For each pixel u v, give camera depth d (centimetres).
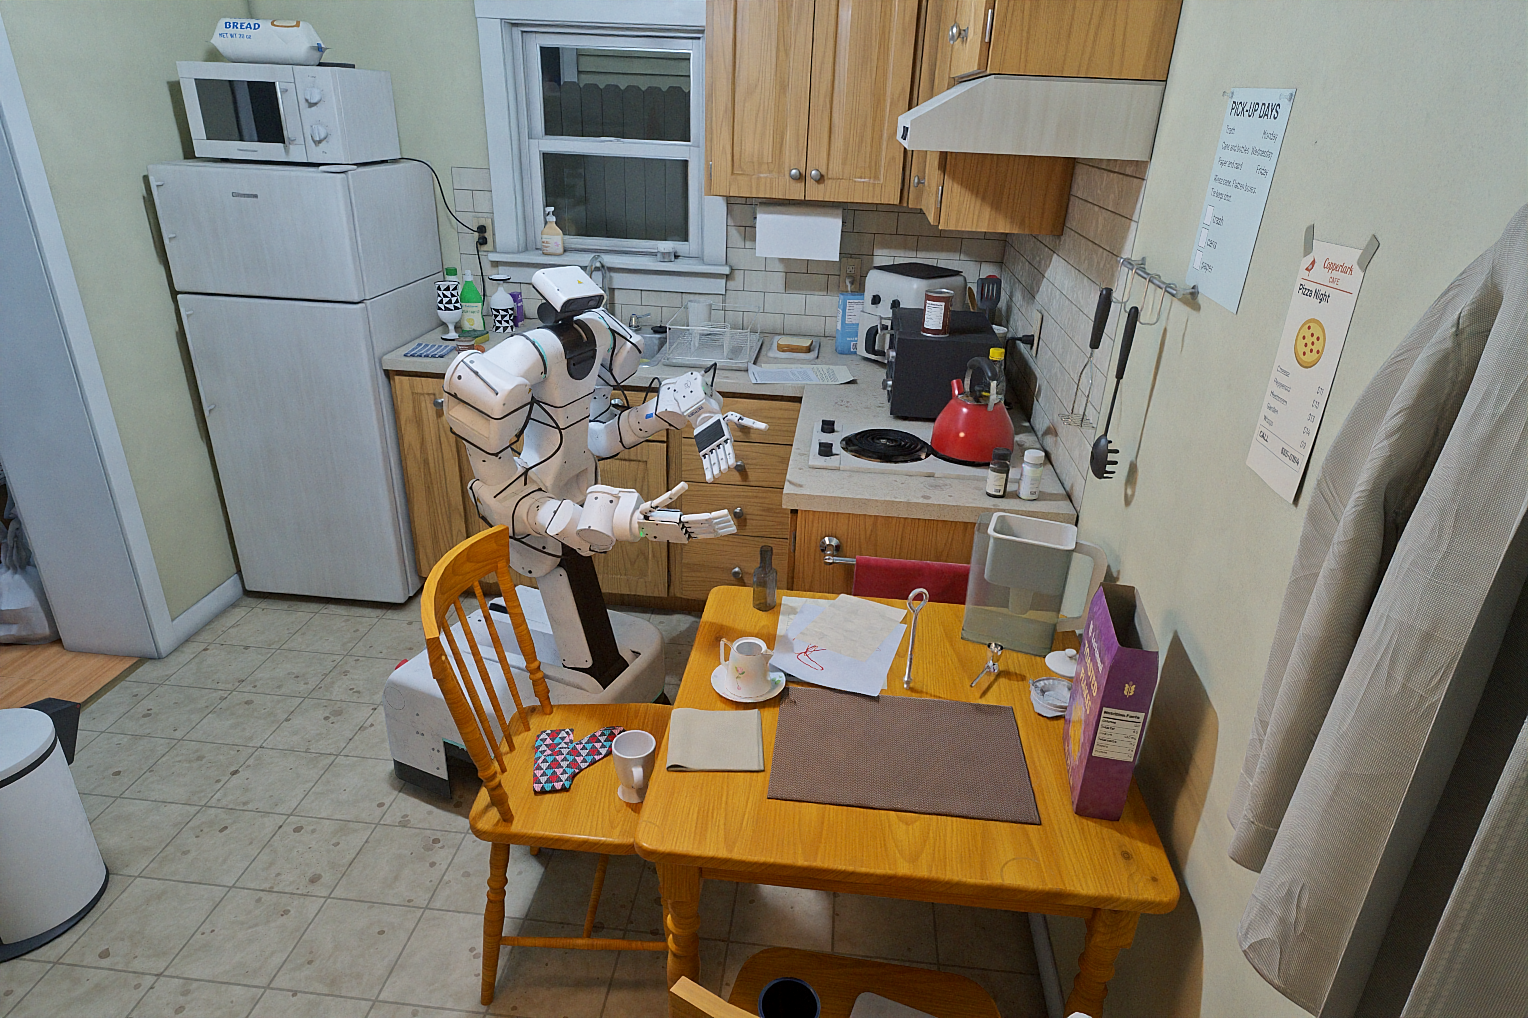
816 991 136.0
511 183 315.9
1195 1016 118.5
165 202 259.9
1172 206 149.9
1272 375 110.4
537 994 182.8
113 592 273.3
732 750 141.2
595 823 165.6
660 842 123.7
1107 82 158.1
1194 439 133.3
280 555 306.9
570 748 182.2
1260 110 119.3
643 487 293.5
